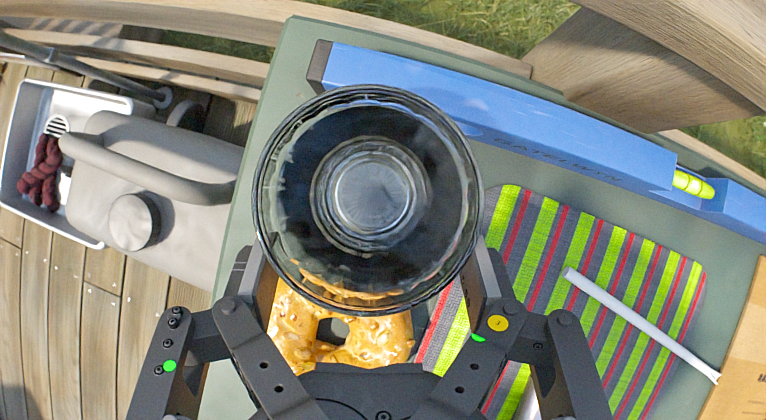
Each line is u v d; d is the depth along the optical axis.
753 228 0.204
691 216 0.250
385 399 0.108
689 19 0.092
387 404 0.107
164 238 0.506
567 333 0.126
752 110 0.138
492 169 0.247
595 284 0.245
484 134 0.216
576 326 0.128
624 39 0.172
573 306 0.251
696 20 0.090
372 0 1.433
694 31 0.096
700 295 0.253
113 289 0.996
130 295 0.999
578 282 0.242
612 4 0.105
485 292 0.143
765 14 0.084
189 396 0.117
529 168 0.247
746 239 0.253
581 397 0.106
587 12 0.224
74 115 0.831
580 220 0.247
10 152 0.757
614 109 0.225
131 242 0.473
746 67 0.097
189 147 0.507
